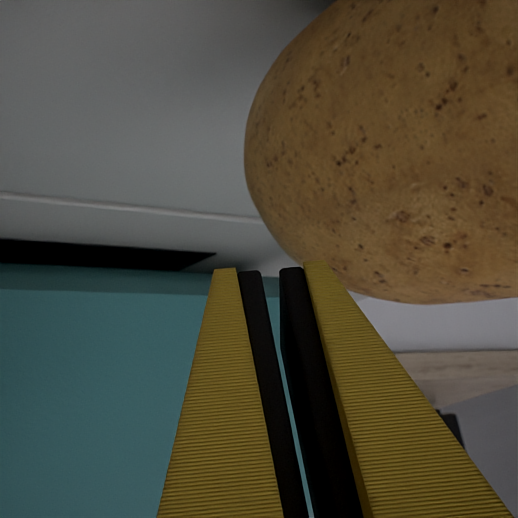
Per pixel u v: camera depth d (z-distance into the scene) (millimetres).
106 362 373
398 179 230
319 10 275
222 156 352
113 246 411
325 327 101
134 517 370
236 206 400
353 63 234
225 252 451
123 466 365
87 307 375
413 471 87
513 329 1337
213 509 84
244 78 302
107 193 361
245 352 99
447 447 89
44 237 387
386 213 234
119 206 377
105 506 361
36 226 375
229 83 303
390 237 237
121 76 286
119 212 380
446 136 222
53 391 355
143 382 382
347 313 103
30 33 256
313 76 241
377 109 229
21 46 260
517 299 1364
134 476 369
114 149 329
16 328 353
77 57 271
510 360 1289
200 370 97
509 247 229
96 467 358
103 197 363
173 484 86
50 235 386
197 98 308
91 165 336
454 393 1326
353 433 90
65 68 275
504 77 214
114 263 430
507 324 1331
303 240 253
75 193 355
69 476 350
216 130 332
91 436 360
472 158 220
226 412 93
